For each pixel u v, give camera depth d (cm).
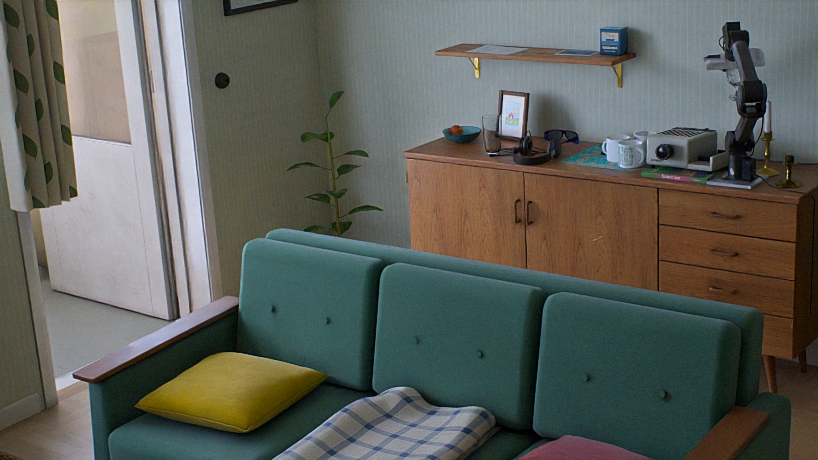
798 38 459.4
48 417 483.9
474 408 350.9
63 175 453.6
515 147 515.7
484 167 499.4
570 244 485.5
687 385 319.6
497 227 503.4
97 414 374.5
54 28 443.7
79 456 451.2
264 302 400.5
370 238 604.6
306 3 581.3
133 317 581.7
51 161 447.3
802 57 460.4
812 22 454.9
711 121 487.5
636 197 463.5
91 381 366.4
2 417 475.6
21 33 431.7
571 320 337.8
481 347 354.5
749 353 323.8
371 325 378.9
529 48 521.9
